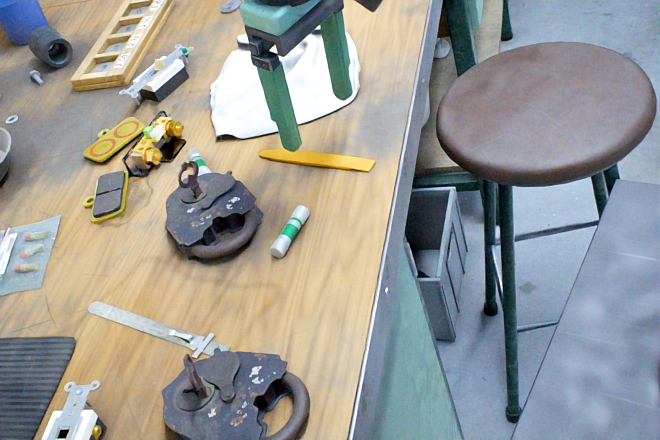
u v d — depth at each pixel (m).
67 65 1.068
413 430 0.863
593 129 1.108
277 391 0.590
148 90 0.930
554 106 1.162
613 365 0.592
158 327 0.671
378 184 0.727
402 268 0.859
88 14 1.168
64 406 0.603
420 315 0.930
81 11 1.183
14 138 0.967
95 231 0.791
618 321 0.618
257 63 0.653
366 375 0.589
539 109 1.166
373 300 0.632
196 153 0.818
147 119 0.915
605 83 1.171
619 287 0.640
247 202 0.723
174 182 0.814
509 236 1.251
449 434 1.055
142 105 0.941
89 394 0.640
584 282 0.653
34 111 1.002
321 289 0.654
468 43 1.561
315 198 0.737
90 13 1.169
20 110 1.014
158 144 0.855
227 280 0.691
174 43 1.031
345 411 0.564
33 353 0.685
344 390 0.577
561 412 0.577
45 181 0.880
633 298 0.629
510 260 1.281
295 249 0.696
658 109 2.032
